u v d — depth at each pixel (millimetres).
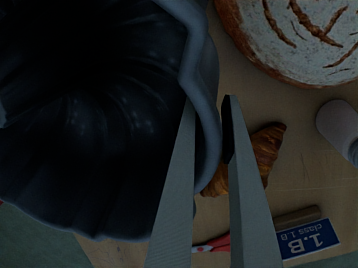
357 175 429
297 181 440
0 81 136
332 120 344
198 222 490
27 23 154
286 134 404
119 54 196
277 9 249
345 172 427
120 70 208
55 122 277
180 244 80
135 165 233
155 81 214
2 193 239
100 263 562
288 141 409
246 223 87
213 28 345
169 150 217
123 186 222
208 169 117
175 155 101
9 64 140
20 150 258
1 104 140
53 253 1541
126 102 236
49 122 276
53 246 1511
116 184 241
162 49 195
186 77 93
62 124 270
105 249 539
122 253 541
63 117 269
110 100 245
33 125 268
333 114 348
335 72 280
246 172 100
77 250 1506
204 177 121
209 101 98
